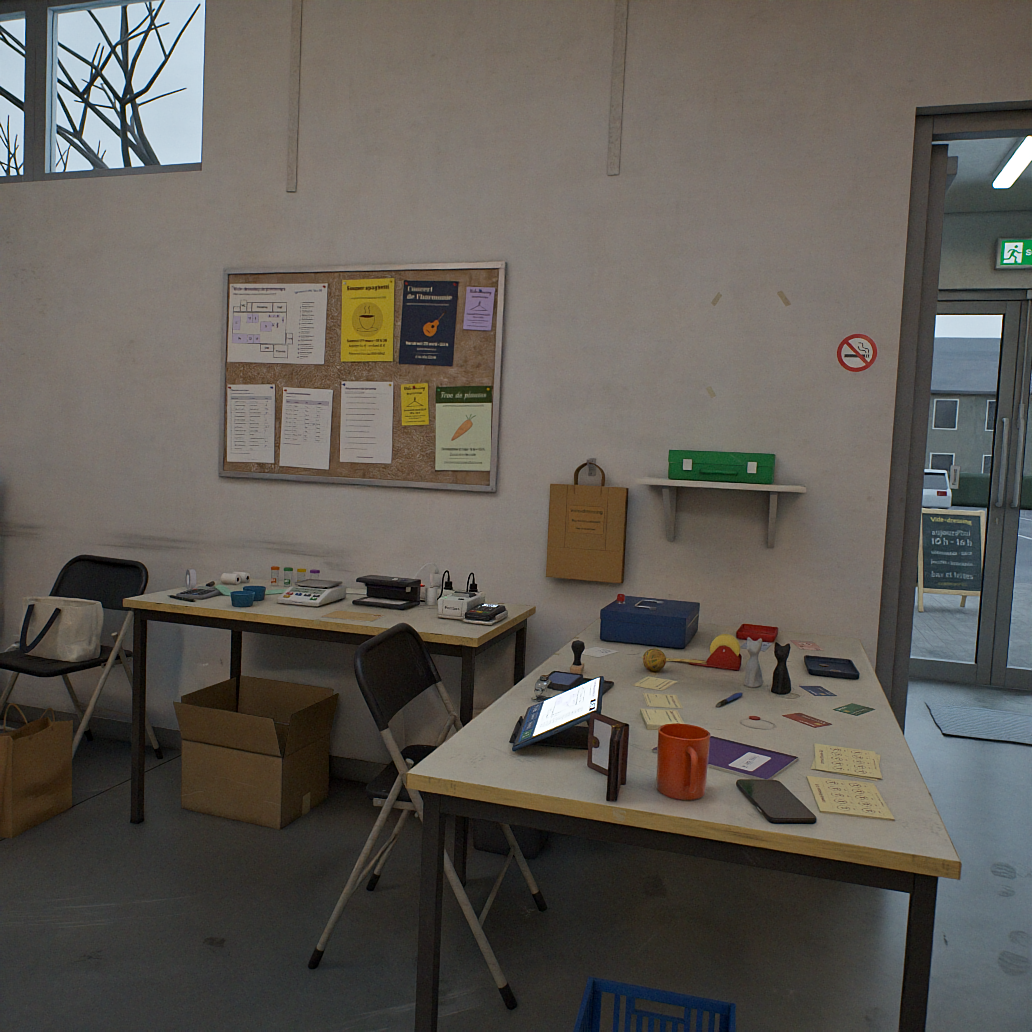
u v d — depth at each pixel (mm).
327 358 3237
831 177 2707
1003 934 2384
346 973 2074
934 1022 1985
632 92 2874
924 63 2615
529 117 2980
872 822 1266
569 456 2997
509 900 2453
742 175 2785
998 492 5163
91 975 2017
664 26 2833
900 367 2736
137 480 3529
